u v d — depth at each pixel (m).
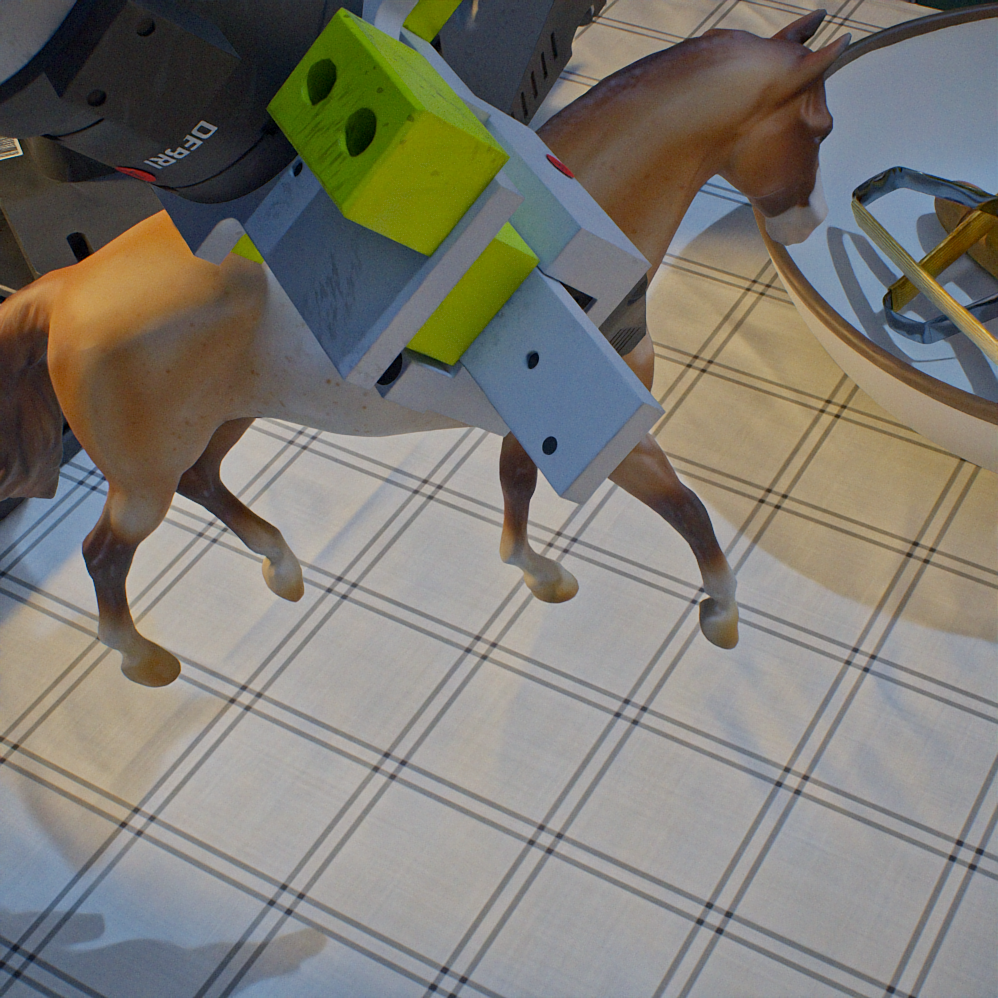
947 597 0.631
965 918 0.533
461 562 0.651
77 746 0.593
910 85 0.789
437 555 0.654
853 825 0.560
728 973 0.522
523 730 0.593
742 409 0.709
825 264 0.735
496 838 0.561
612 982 0.522
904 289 0.719
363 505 0.675
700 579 0.641
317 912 0.543
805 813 0.564
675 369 0.729
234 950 0.534
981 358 0.714
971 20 0.789
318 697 0.606
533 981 0.523
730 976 0.522
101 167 0.764
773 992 0.517
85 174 0.762
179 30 0.251
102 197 0.754
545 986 0.521
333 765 0.584
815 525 0.660
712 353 0.736
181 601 0.641
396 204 0.253
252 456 0.698
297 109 0.261
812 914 0.536
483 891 0.546
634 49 0.923
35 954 0.535
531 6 0.419
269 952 0.533
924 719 0.590
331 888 0.549
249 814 0.571
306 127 0.259
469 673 0.612
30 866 0.558
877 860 0.550
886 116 0.785
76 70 0.248
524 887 0.547
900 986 0.517
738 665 0.611
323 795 0.575
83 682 0.614
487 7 0.421
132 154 0.282
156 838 0.565
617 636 0.622
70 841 0.565
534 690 0.605
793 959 0.525
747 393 0.717
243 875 0.553
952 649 0.613
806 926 0.533
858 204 0.733
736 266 0.780
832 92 0.763
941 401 0.600
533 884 0.548
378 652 0.620
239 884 0.551
